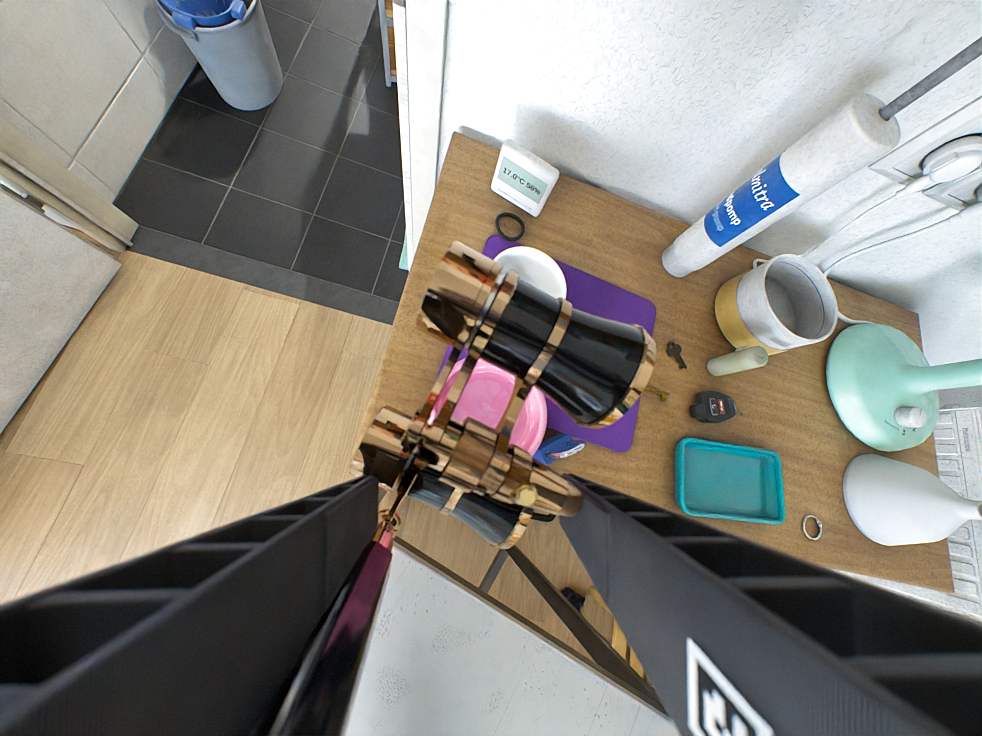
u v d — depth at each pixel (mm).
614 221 432
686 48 299
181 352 1029
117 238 1016
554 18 298
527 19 303
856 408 431
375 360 1159
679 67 313
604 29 298
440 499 104
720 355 428
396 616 277
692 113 347
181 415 996
